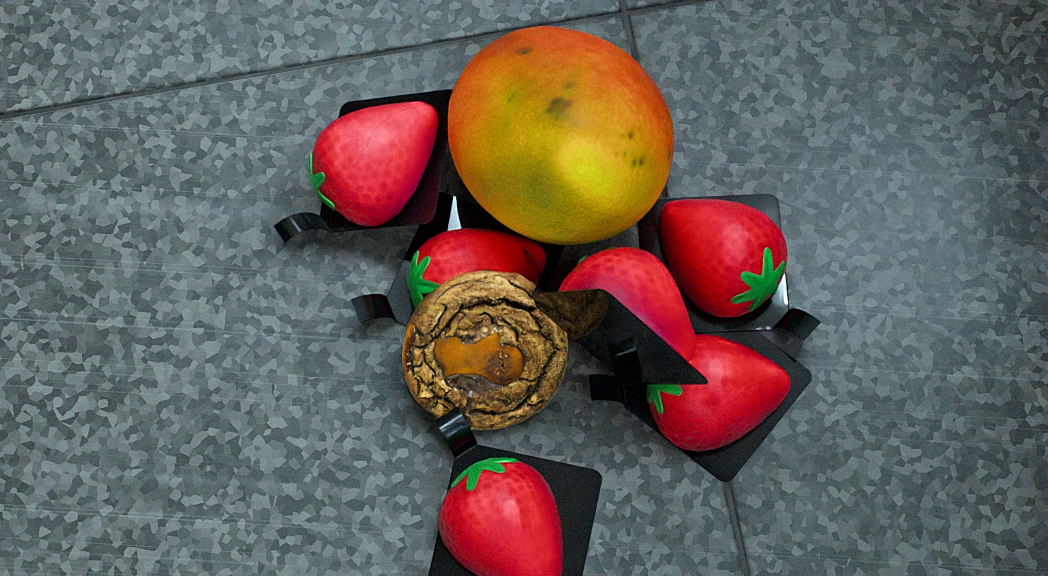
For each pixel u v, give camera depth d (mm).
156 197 1125
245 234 1119
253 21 1158
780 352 1097
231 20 1159
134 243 1117
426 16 1160
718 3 1162
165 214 1122
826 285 1110
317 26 1157
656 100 1034
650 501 1073
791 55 1152
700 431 1056
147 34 1156
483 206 1066
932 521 1069
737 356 1055
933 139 1137
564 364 1074
